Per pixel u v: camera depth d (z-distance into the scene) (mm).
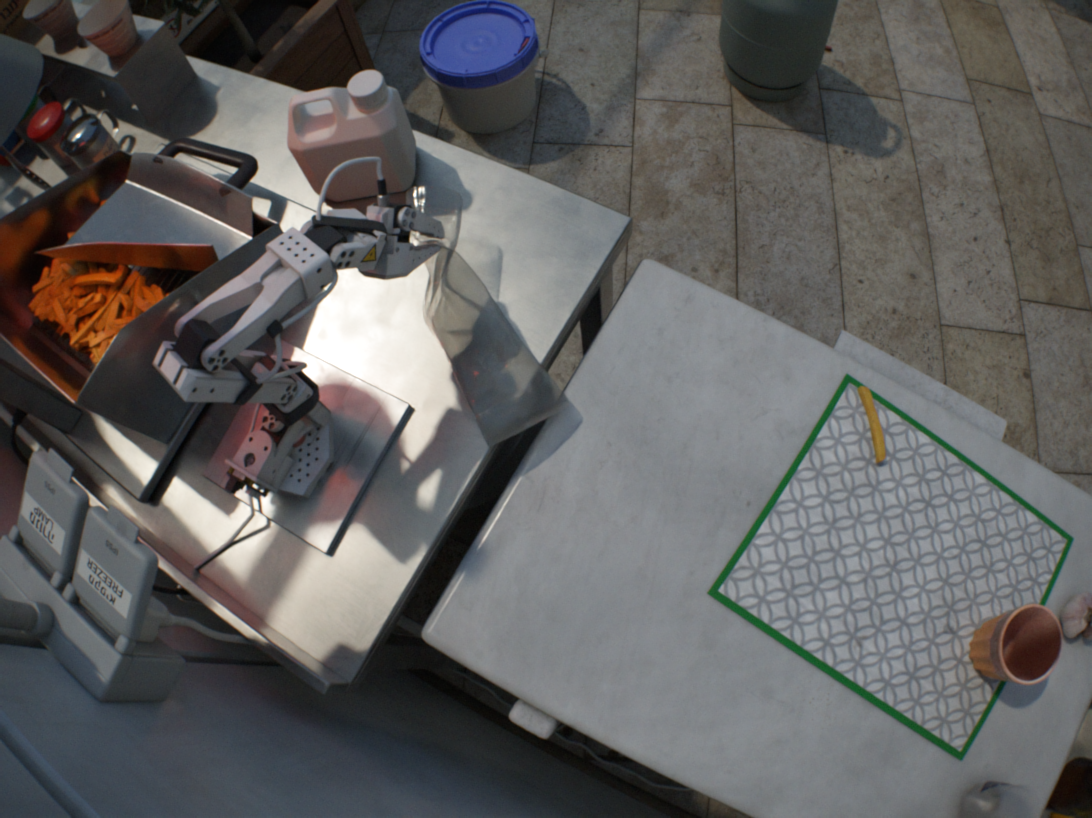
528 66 1774
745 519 764
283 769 530
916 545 735
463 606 758
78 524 449
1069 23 2047
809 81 1973
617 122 1958
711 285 1778
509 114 1914
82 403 623
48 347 821
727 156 1898
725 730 696
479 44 1789
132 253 734
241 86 974
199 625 576
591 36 2078
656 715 707
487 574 767
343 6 1657
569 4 2134
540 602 754
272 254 583
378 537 747
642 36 2065
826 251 1787
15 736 303
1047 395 1619
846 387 798
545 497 789
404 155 825
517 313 814
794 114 1934
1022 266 1737
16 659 380
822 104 1942
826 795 662
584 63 2041
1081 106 1911
